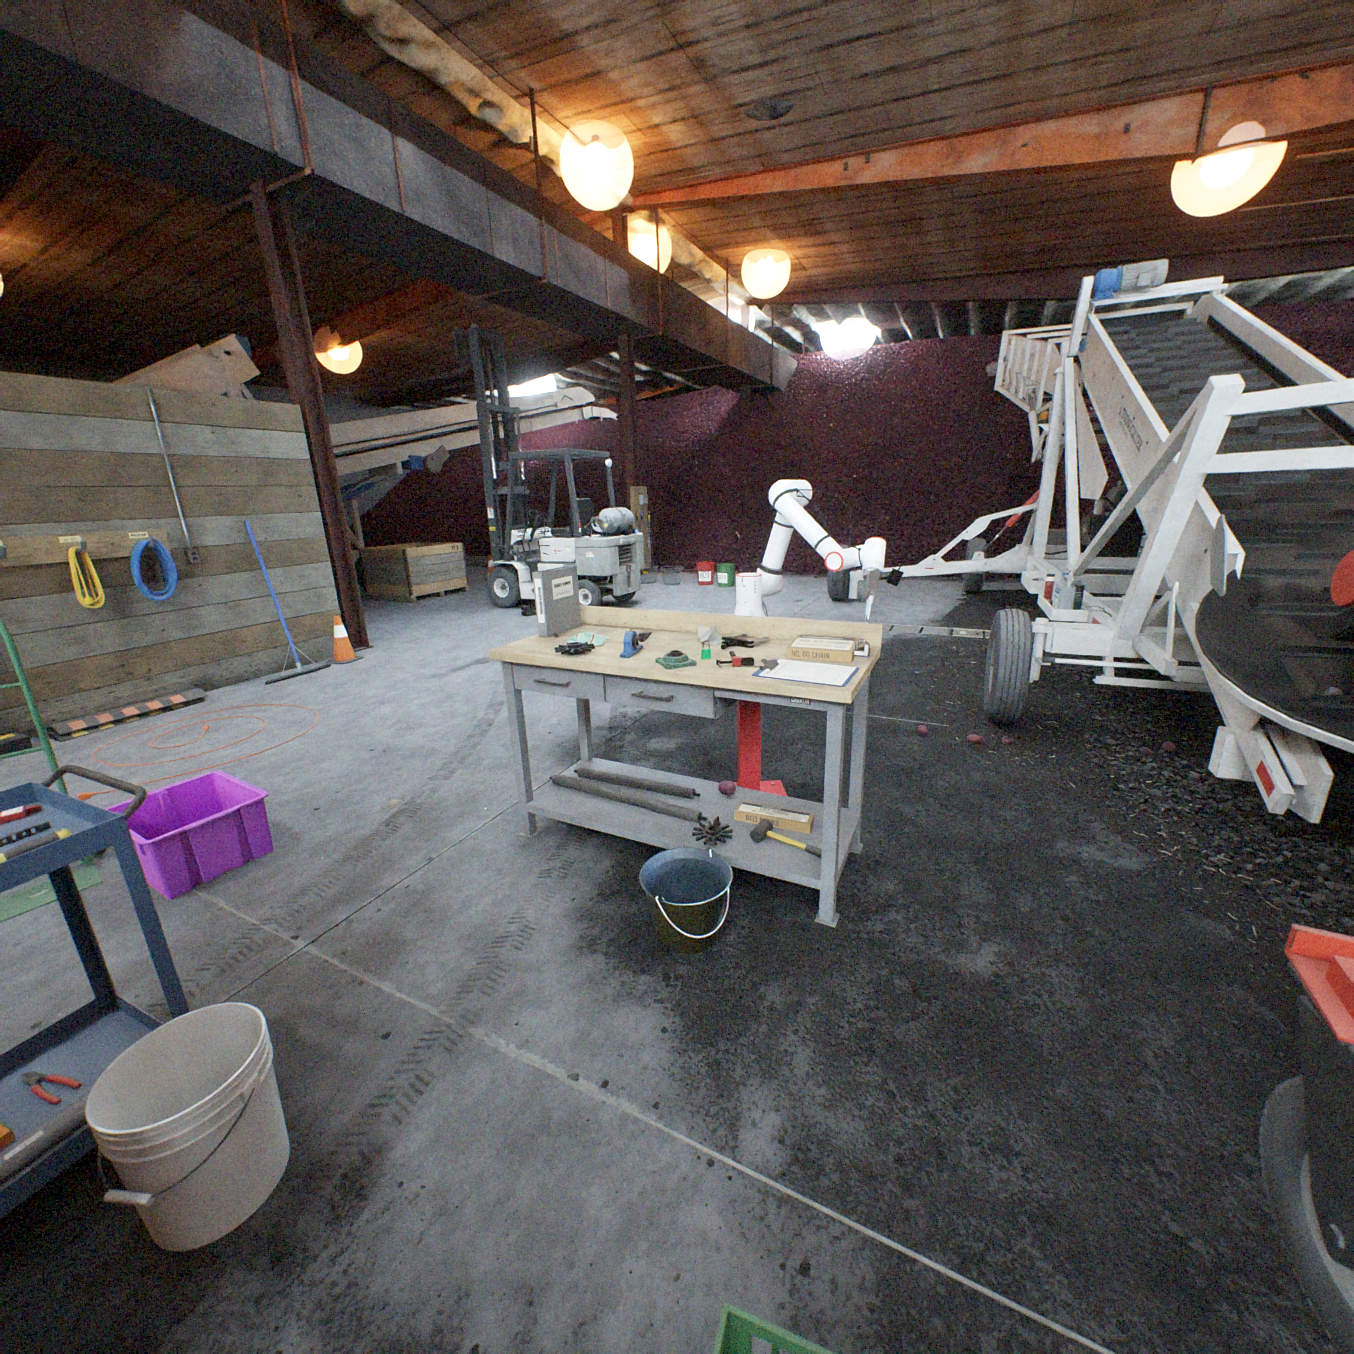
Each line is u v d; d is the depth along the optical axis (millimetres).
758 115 7381
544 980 1914
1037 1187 1305
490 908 2261
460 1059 1652
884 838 2623
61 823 1416
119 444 4432
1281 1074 1532
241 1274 1204
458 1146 1429
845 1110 1481
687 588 9780
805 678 1953
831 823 2012
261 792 2642
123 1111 1278
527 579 8427
